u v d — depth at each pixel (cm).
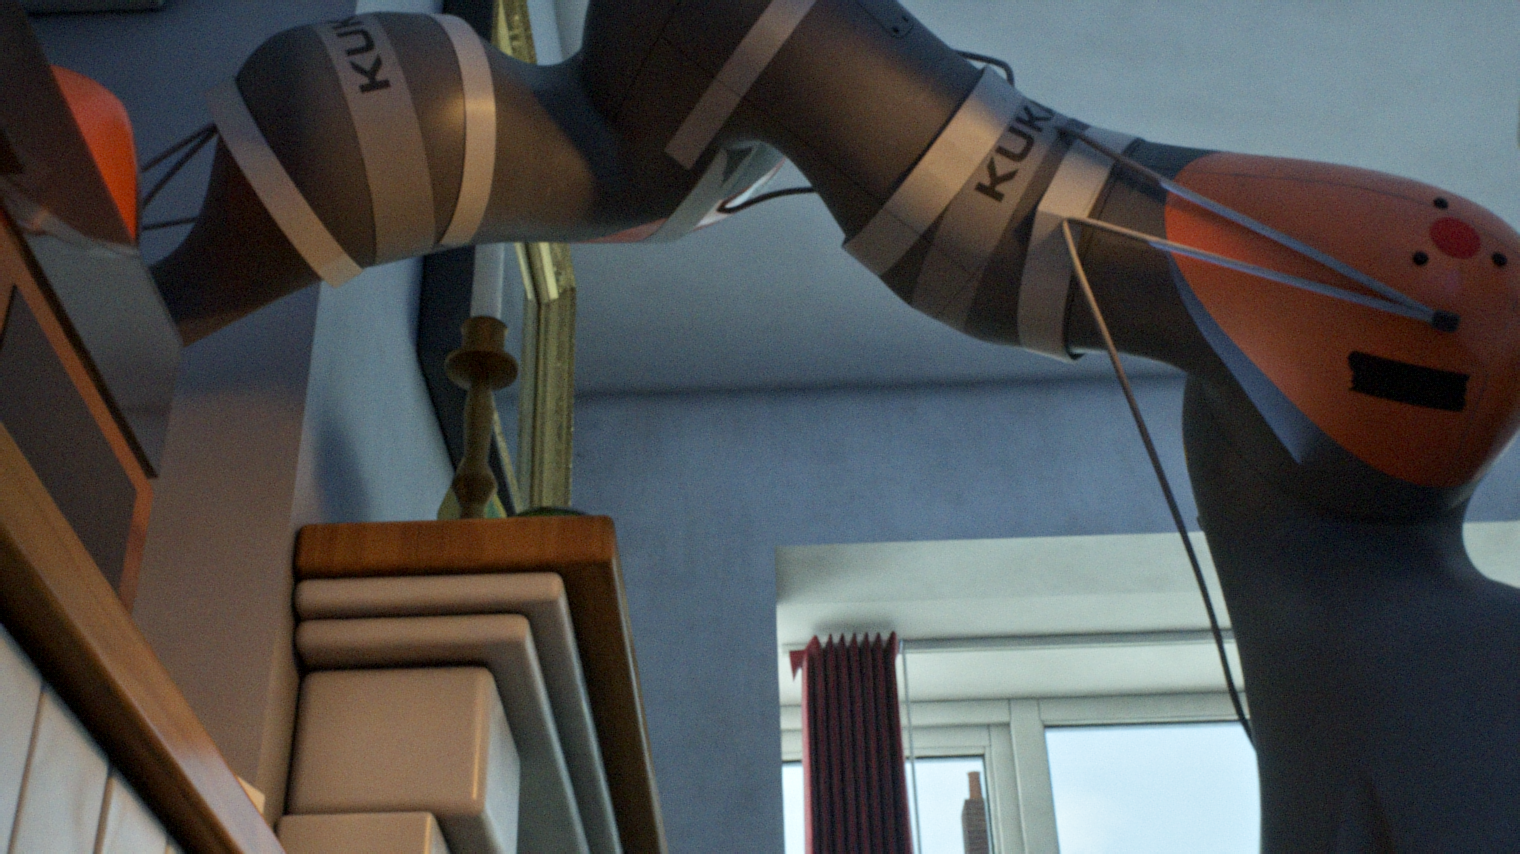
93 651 54.2
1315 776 82.8
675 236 111.1
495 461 174.8
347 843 106.7
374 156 94.4
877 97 97.3
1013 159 97.4
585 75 104.7
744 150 104.3
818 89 97.1
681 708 341.0
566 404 239.9
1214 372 94.2
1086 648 395.6
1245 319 91.5
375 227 96.5
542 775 130.5
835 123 97.6
